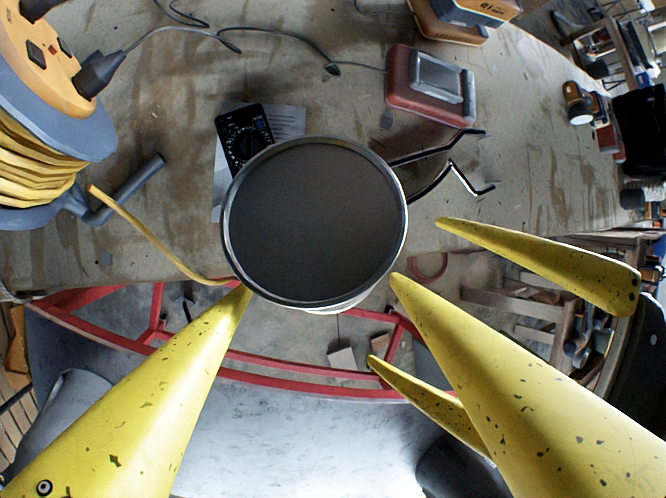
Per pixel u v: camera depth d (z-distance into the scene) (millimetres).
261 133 321
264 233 99
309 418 410
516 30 457
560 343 879
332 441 426
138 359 333
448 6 311
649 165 517
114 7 249
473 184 438
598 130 562
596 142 576
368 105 379
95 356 311
